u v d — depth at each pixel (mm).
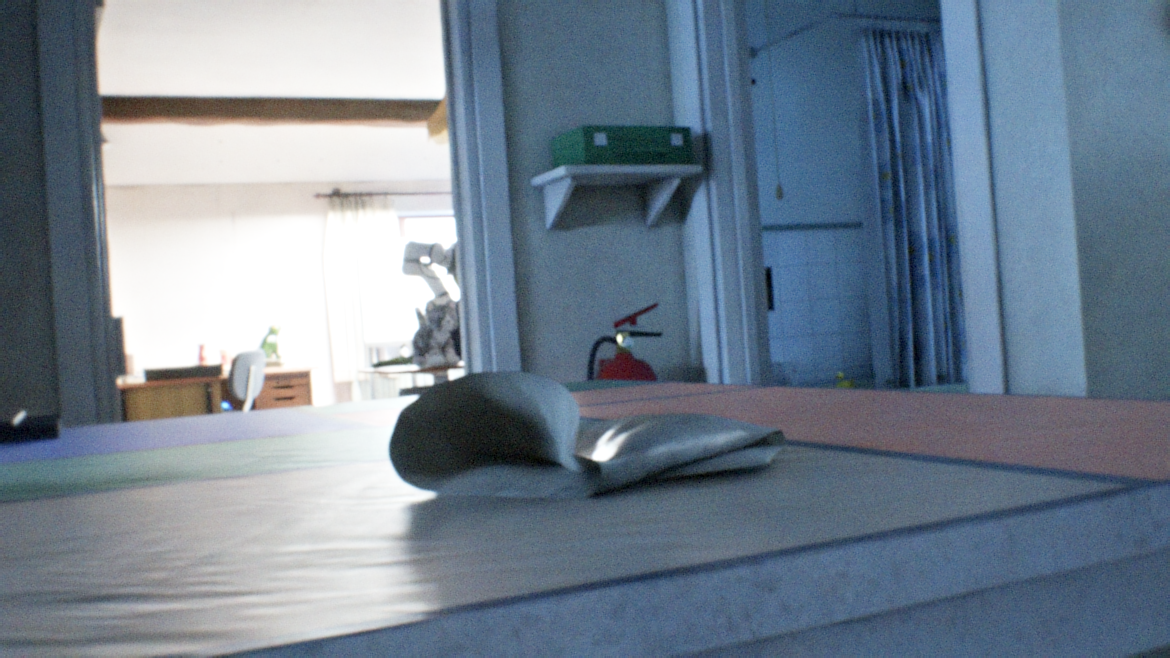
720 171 2628
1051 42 1701
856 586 427
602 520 516
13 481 855
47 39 2186
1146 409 811
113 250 8180
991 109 1823
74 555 514
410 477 659
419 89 8034
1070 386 1710
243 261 8561
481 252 2559
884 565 433
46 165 2179
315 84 7638
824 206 4899
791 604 415
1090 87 1708
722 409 1077
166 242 8335
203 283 8435
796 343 4816
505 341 2561
